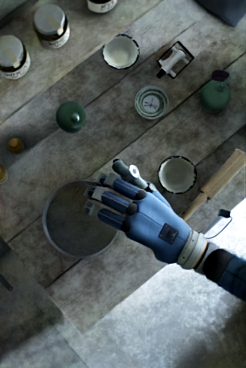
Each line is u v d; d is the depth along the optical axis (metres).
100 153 1.791
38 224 1.754
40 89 1.357
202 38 1.855
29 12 1.380
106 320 2.565
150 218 1.381
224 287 1.409
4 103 1.348
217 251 1.439
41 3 1.382
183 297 2.593
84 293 1.733
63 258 1.744
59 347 2.539
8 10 1.347
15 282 2.569
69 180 1.776
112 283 1.741
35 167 1.775
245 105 1.831
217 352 2.567
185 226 1.430
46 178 1.773
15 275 2.571
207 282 2.607
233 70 1.845
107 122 1.804
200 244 1.412
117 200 1.382
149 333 2.566
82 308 1.727
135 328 2.566
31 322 2.548
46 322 2.552
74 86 1.815
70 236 1.749
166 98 1.800
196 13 1.864
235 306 2.598
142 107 1.805
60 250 1.697
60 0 1.388
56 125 1.796
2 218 1.751
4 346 2.528
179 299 2.591
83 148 1.790
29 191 1.766
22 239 1.746
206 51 1.849
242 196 1.793
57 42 1.321
